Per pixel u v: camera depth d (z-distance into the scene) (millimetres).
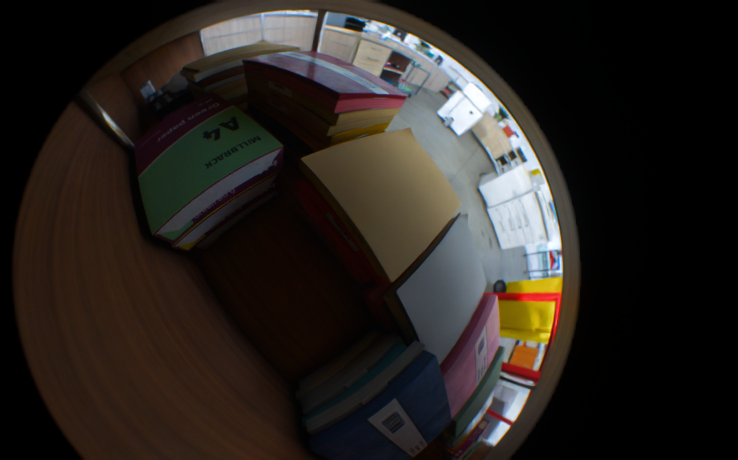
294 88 156
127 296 99
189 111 173
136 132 238
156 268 170
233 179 185
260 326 321
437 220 208
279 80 153
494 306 200
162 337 117
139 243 154
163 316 137
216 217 236
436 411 145
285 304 327
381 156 207
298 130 249
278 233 335
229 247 326
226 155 171
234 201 231
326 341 328
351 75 133
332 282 336
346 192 196
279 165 217
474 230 958
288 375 317
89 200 67
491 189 801
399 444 137
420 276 216
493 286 948
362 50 337
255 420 138
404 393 143
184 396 92
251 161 175
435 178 216
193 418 80
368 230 195
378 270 221
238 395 155
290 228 337
